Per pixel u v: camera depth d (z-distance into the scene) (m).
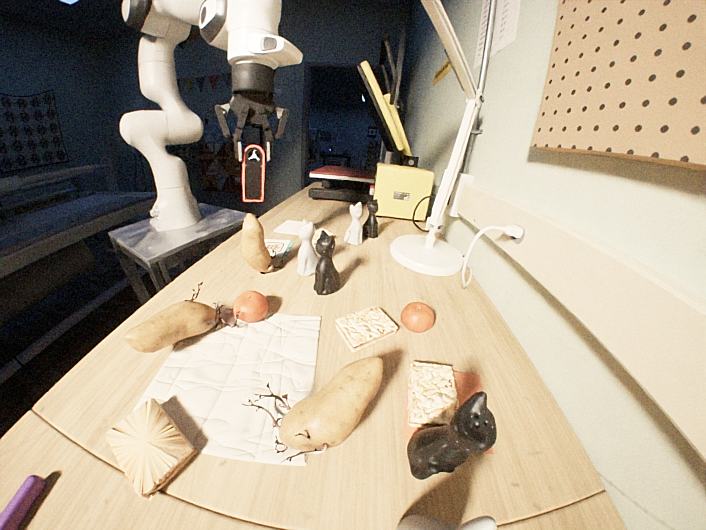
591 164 0.195
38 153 1.278
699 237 0.086
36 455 0.070
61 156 1.555
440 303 0.375
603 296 0.151
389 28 1.763
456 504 0.119
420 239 0.581
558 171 0.250
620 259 0.139
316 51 1.901
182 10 0.281
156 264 0.453
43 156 1.344
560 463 0.135
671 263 0.108
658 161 0.111
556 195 0.255
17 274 0.575
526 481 0.127
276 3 0.237
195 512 0.093
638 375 0.103
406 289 0.407
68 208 0.839
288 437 0.141
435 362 0.260
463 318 0.342
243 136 2.193
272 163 2.511
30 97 1.016
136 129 0.412
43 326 0.789
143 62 0.375
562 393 0.198
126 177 2.572
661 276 0.109
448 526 0.081
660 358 0.090
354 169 1.115
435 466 0.126
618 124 0.137
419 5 1.266
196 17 0.306
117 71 1.815
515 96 0.337
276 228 0.604
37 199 0.842
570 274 0.195
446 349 0.280
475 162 0.512
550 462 0.138
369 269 0.461
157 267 0.457
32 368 0.564
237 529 0.091
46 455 0.075
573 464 0.131
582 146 0.185
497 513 0.108
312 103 7.290
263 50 0.249
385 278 0.435
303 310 0.327
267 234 0.571
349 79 4.363
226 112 0.304
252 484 0.122
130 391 0.158
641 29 0.090
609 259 0.149
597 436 0.137
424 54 1.100
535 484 0.123
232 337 0.258
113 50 1.667
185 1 0.268
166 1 0.261
